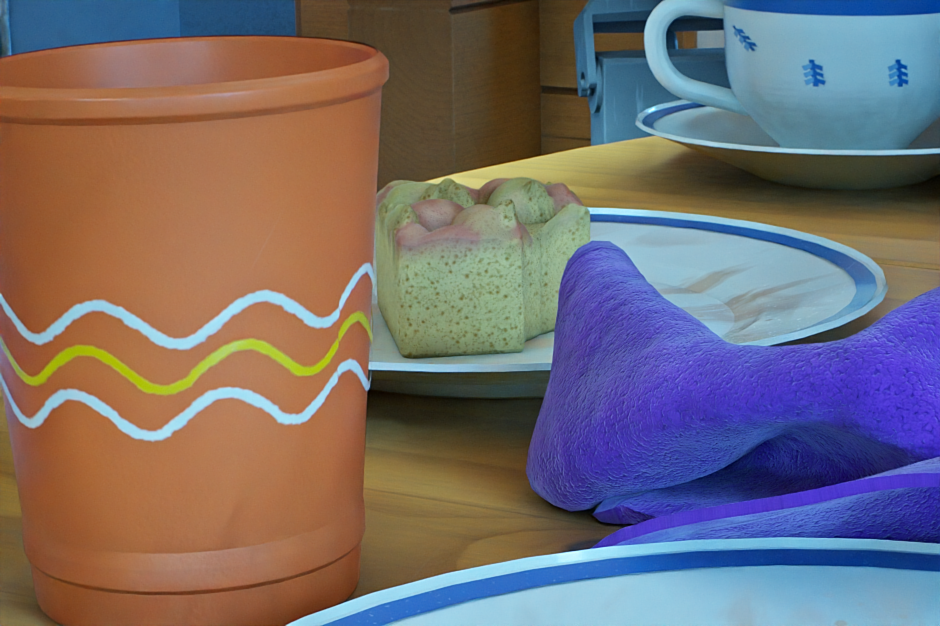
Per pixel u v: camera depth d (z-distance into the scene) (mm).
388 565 471
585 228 617
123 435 416
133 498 420
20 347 420
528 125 2181
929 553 423
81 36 2917
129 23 2945
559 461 491
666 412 464
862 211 808
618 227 708
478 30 2087
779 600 412
